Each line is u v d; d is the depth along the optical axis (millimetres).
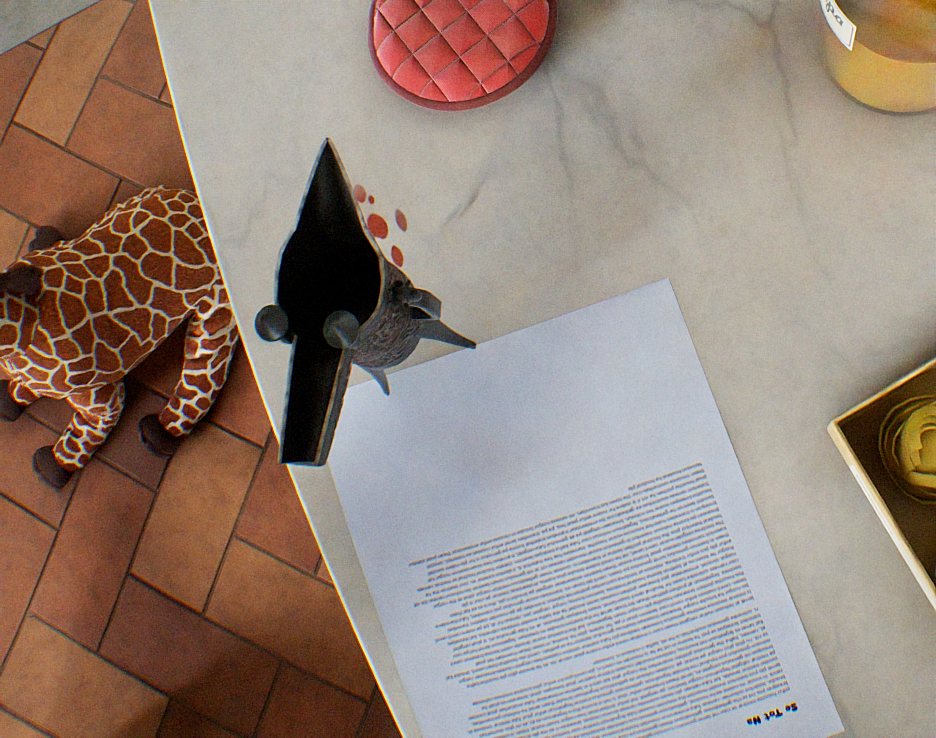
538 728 609
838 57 719
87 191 1717
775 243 723
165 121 1759
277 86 782
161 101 1776
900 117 751
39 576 1469
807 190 735
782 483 665
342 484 673
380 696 1403
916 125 748
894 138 746
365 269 632
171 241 1495
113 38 1825
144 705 1393
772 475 667
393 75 758
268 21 802
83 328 1360
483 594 644
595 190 742
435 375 699
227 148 765
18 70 1812
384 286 561
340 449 682
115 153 1742
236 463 1540
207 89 784
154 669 1415
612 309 711
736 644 626
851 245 720
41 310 1318
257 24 802
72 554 1483
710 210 734
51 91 1792
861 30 678
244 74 787
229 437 1556
